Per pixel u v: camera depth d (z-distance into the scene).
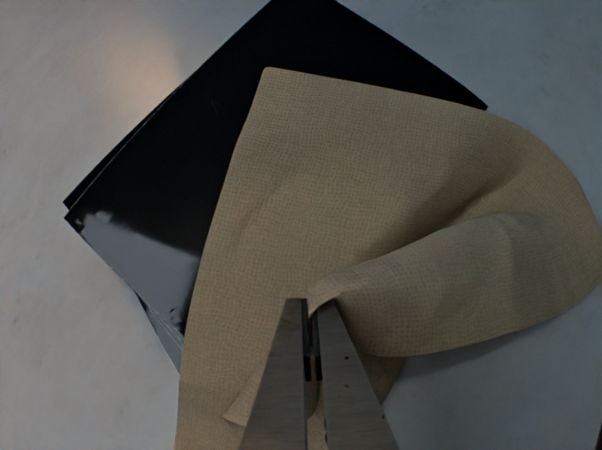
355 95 0.247
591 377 0.216
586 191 0.257
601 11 0.312
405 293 0.171
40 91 0.359
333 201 0.233
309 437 0.204
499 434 0.214
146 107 0.327
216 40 0.344
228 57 0.255
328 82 0.249
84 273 0.283
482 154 0.243
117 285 0.277
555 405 0.214
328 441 0.105
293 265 0.224
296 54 0.255
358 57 0.255
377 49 0.256
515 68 0.298
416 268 0.179
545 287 0.213
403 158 0.237
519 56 0.302
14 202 0.316
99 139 0.323
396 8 0.333
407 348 0.171
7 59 0.392
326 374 0.128
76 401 0.251
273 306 0.220
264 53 0.255
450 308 0.180
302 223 0.230
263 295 0.221
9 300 0.284
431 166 0.237
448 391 0.228
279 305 0.220
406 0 0.335
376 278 0.169
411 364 0.236
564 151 0.269
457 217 0.260
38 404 0.253
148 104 0.328
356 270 0.174
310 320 0.156
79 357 0.262
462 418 0.221
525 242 0.214
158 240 0.230
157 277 0.226
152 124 0.245
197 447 0.228
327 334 0.145
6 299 0.285
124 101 0.334
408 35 0.320
